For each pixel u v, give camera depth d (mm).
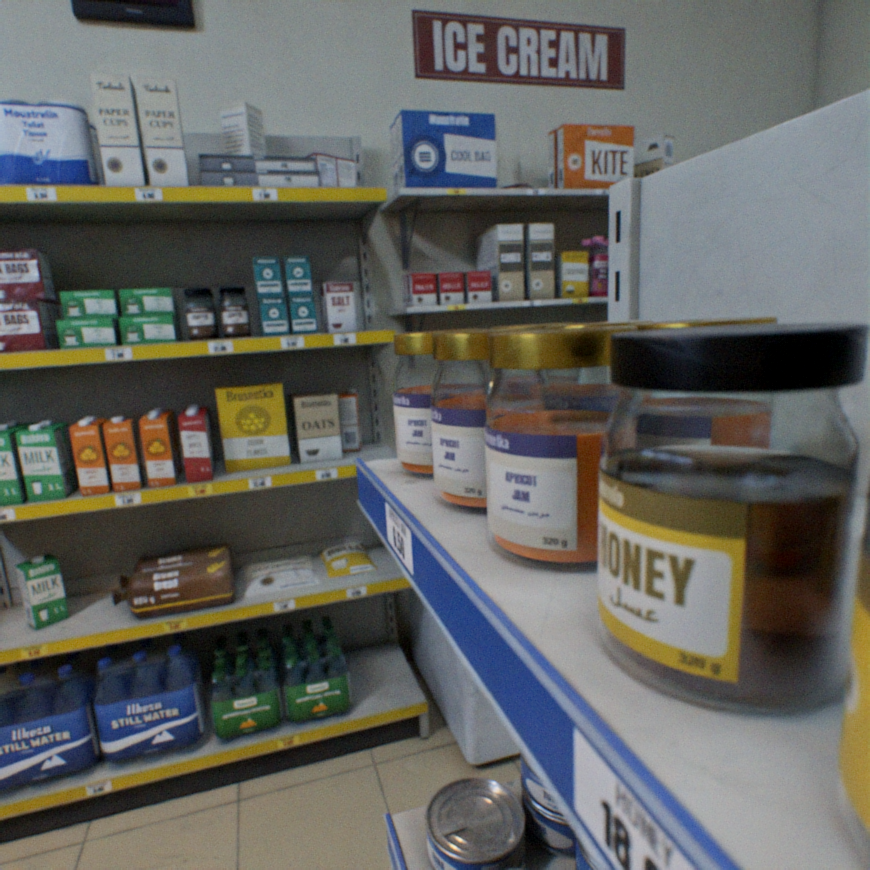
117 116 1399
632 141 1894
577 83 2050
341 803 1615
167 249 1732
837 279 332
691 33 2144
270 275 1606
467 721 1648
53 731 1528
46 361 1429
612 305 520
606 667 185
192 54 1707
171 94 1427
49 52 1609
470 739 1656
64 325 1447
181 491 1575
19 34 1583
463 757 1759
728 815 129
